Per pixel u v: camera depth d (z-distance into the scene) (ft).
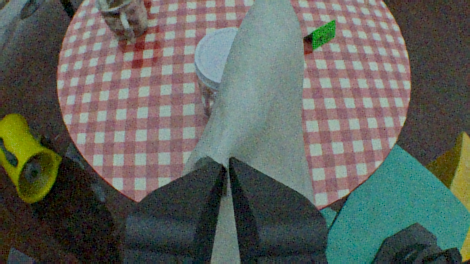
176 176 1.217
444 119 5.059
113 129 1.287
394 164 1.471
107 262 4.100
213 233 0.364
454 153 2.941
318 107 1.331
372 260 1.281
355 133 1.287
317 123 1.303
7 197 4.338
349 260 1.291
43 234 4.159
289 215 0.243
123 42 1.462
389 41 1.496
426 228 1.319
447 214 1.335
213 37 0.961
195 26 1.491
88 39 1.482
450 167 2.892
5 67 5.568
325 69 1.404
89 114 1.314
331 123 1.304
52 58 5.543
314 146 1.266
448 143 4.855
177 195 0.286
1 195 4.331
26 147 3.593
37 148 3.762
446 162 3.223
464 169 2.626
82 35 1.496
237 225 0.376
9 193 4.377
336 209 4.468
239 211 0.384
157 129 1.289
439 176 3.263
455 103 5.224
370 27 1.527
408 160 1.478
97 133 1.280
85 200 4.470
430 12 6.386
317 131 1.290
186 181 0.332
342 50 1.451
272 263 0.219
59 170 4.639
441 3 6.761
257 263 0.229
